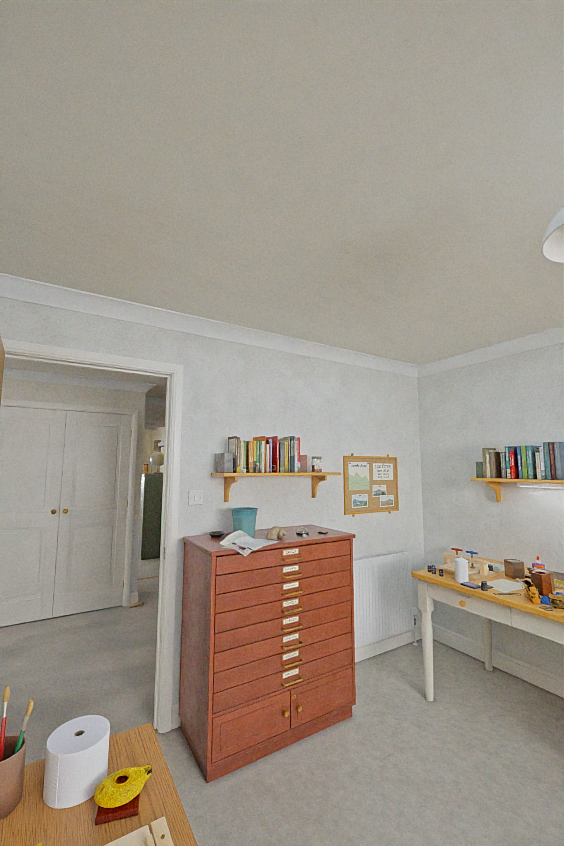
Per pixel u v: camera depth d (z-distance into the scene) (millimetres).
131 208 1320
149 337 2186
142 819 712
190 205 1304
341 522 2811
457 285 1872
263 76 873
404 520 3172
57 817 716
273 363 2625
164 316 2198
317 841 1428
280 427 2605
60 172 1160
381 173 1160
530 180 1187
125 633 3207
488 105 942
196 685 1848
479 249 1563
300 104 940
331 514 2768
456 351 2934
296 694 1948
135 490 3999
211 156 1098
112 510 3866
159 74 869
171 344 2252
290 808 1566
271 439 2343
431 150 1076
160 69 858
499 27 775
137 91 909
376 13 751
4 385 3483
